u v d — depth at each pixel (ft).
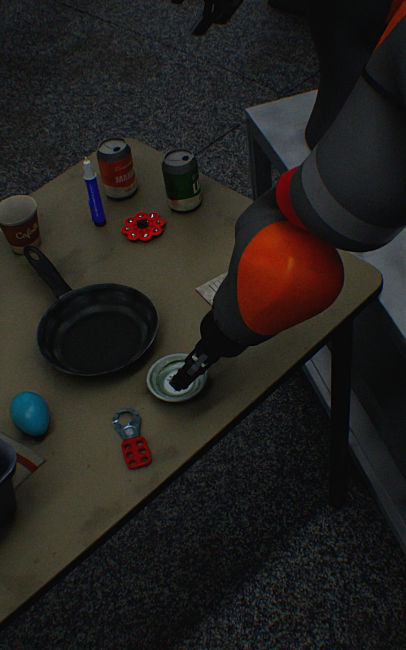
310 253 3.510
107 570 6.609
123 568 6.608
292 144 6.174
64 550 4.035
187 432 4.433
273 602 6.292
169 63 11.503
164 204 5.667
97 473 4.316
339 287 3.589
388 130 2.957
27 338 4.987
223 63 11.366
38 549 4.050
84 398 4.648
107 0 13.004
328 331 4.793
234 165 9.841
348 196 3.048
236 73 11.172
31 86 11.492
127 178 5.614
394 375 6.570
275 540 6.645
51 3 13.160
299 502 6.853
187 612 6.307
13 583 3.936
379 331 6.881
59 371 4.794
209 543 6.687
